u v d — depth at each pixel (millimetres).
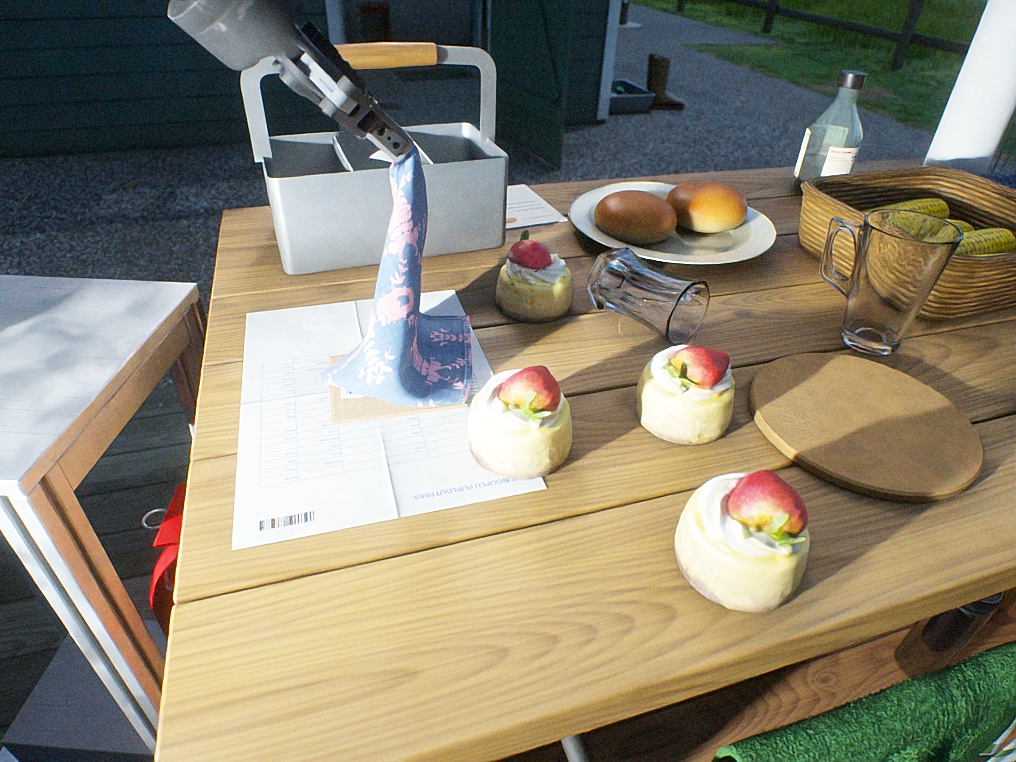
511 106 3893
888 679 1004
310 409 510
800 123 4721
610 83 4323
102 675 616
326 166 779
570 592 381
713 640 359
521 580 387
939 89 6064
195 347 708
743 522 365
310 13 3586
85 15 3266
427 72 5655
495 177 709
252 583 379
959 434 498
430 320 622
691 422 480
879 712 396
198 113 3693
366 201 671
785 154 4059
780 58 7070
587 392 545
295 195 640
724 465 475
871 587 391
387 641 352
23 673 1178
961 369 591
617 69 6131
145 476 1601
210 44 374
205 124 3739
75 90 3442
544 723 325
